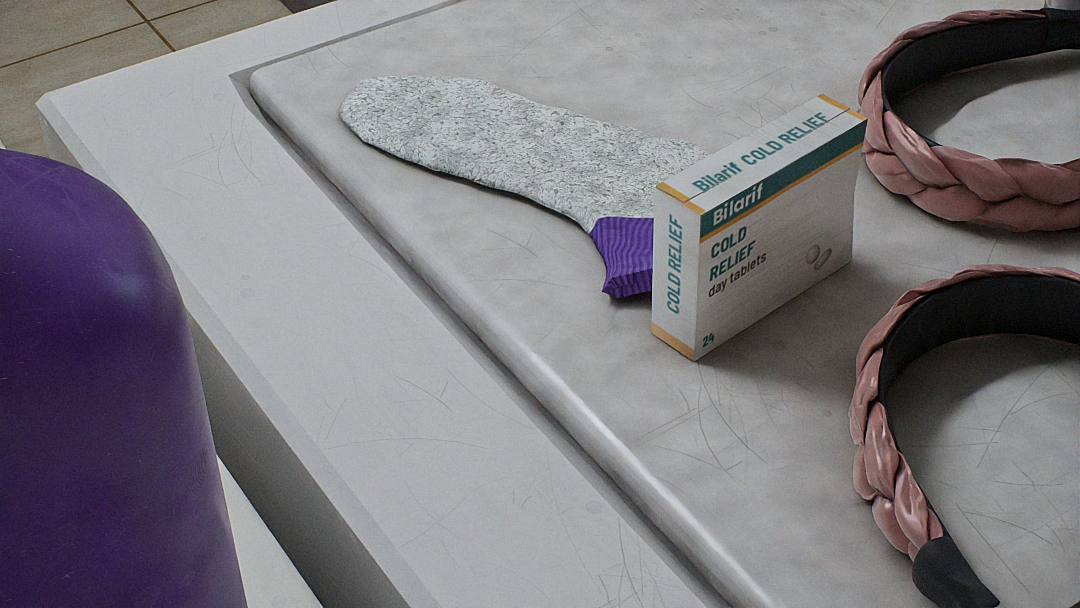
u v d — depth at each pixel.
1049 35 0.733
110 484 0.322
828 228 0.615
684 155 0.680
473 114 0.707
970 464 0.553
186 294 0.647
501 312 0.619
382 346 0.615
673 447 0.563
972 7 0.782
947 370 0.589
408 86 0.725
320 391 0.597
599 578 0.527
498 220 0.663
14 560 0.317
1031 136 0.699
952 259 0.637
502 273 0.637
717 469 0.554
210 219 0.678
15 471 0.306
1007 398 0.577
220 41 0.787
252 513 0.553
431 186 0.682
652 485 0.551
